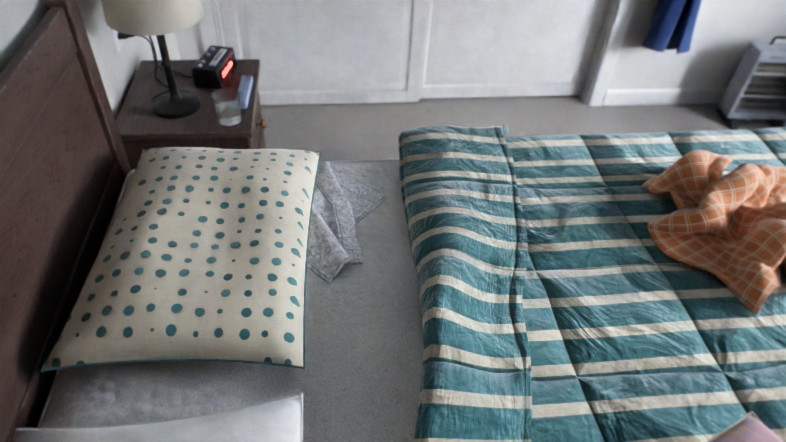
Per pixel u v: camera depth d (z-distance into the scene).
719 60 2.876
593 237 1.386
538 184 1.526
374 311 1.224
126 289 1.075
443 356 1.021
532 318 1.196
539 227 1.403
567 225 1.413
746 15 2.723
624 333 1.179
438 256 1.208
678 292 1.268
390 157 2.559
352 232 1.382
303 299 1.156
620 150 1.654
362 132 2.692
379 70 2.741
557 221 1.422
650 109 2.963
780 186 1.490
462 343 1.062
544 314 1.206
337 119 2.762
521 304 1.184
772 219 1.285
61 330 1.189
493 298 1.186
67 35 1.278
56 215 1.202
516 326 1.142
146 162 1.381
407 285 1.276
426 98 2.941
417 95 2.855
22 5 1.198
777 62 2.642
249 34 2.551
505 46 2.768
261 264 1.144
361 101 2.844
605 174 1.571
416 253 1.279
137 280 1.088
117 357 1.034
